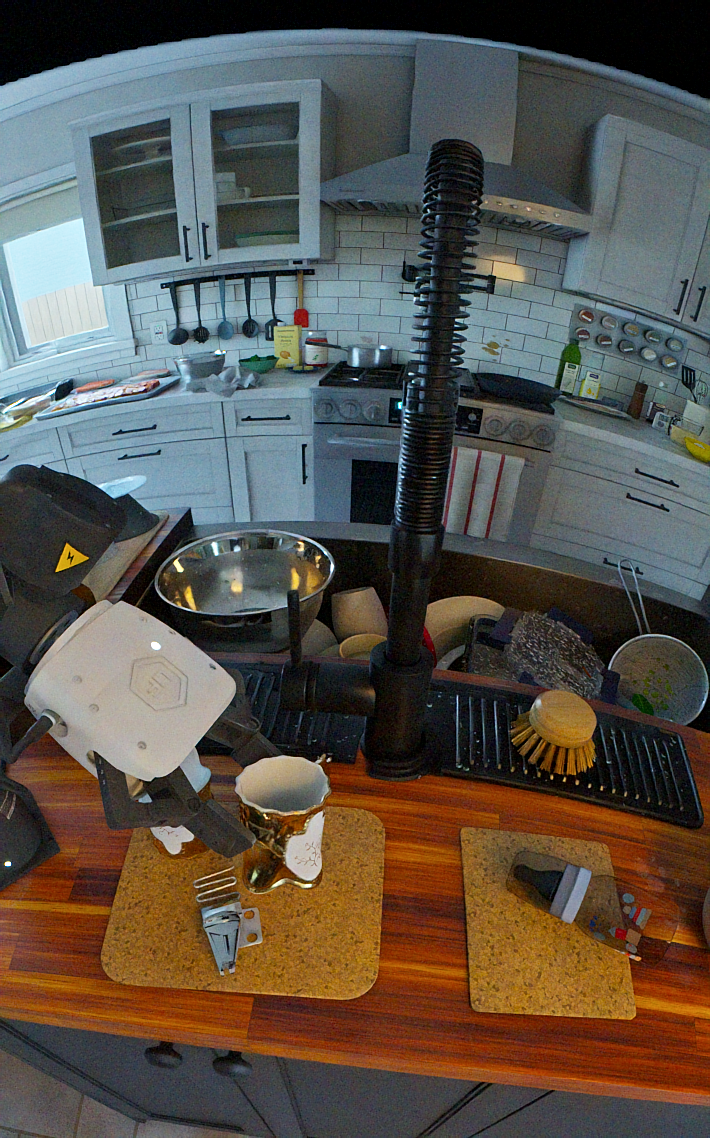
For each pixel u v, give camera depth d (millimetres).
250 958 427
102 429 1172
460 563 714
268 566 732
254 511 1549
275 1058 540
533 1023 419
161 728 290
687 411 1028
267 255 659
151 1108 1082
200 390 1072
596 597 717
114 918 437
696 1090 404
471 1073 424
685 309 581
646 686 781
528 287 784
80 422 1125
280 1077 614
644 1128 695
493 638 696
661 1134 725
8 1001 420
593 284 612
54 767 495
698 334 745
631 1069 409
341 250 728
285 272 827
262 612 615
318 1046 412
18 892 451
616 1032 418
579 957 433
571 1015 418
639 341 875
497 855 460
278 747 495
